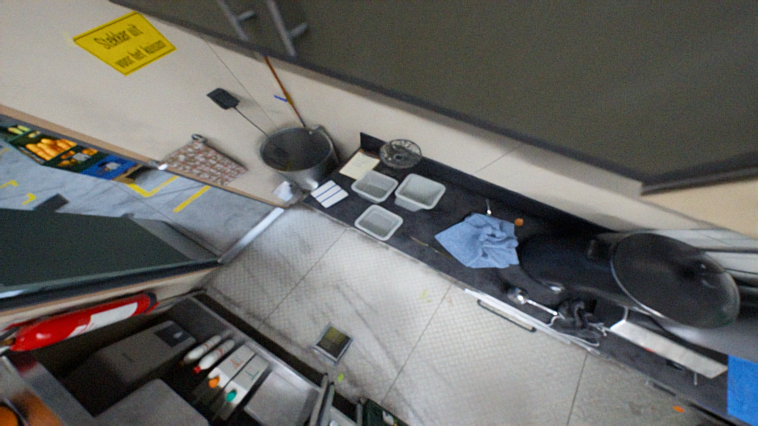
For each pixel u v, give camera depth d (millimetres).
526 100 176
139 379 930
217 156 816
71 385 874
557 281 612
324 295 1502
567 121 176
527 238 788
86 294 818
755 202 155
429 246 767
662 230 574
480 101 198
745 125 126
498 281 720
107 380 881
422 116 605
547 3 117
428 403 1239
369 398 1243
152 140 643
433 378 1291
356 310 1459
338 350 1424
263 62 736
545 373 1300
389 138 820
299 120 1096
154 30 493
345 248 1654
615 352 630
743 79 110
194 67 604
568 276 565
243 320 1434
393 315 1444
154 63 531
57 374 974
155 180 1944
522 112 188
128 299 931
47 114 450
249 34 267
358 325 1418
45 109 444
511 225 792
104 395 860
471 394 1256
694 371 603
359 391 1264
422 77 204
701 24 100
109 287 889
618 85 137
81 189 1903
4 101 399
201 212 1797
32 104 426
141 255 1160
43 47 394
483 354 1344
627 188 498
